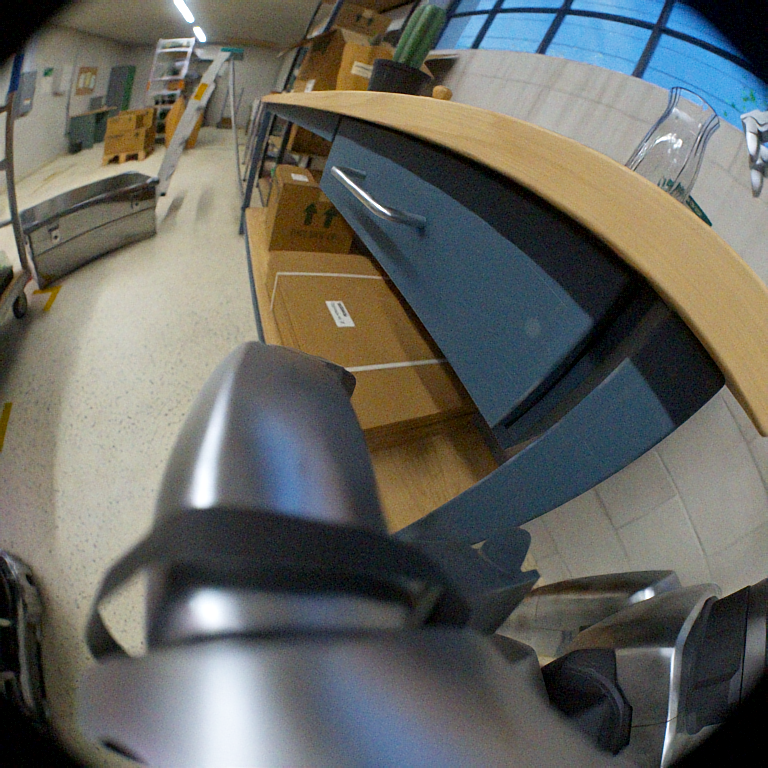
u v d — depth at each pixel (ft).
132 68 7.569
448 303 0.656
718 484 1.045
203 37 8.236
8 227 2.792
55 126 4.730
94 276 3.185
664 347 0.277
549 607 0.757
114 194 2.966
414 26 0.770
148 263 3.794
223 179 7.253
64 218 2.351
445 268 0.650
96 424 2.112
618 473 1.835
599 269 0.354
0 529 0.903
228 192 6.578
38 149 4.400
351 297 2.959
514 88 1.957
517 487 0.517
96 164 6.359
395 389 2.343
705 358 0.223
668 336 0.270
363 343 2.563
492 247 0.529
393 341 2.723
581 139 1.627
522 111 2.007
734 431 0.976
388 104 0.574
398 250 0.796
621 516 1.763
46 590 0.932
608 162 0.223
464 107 0.386
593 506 2.013
